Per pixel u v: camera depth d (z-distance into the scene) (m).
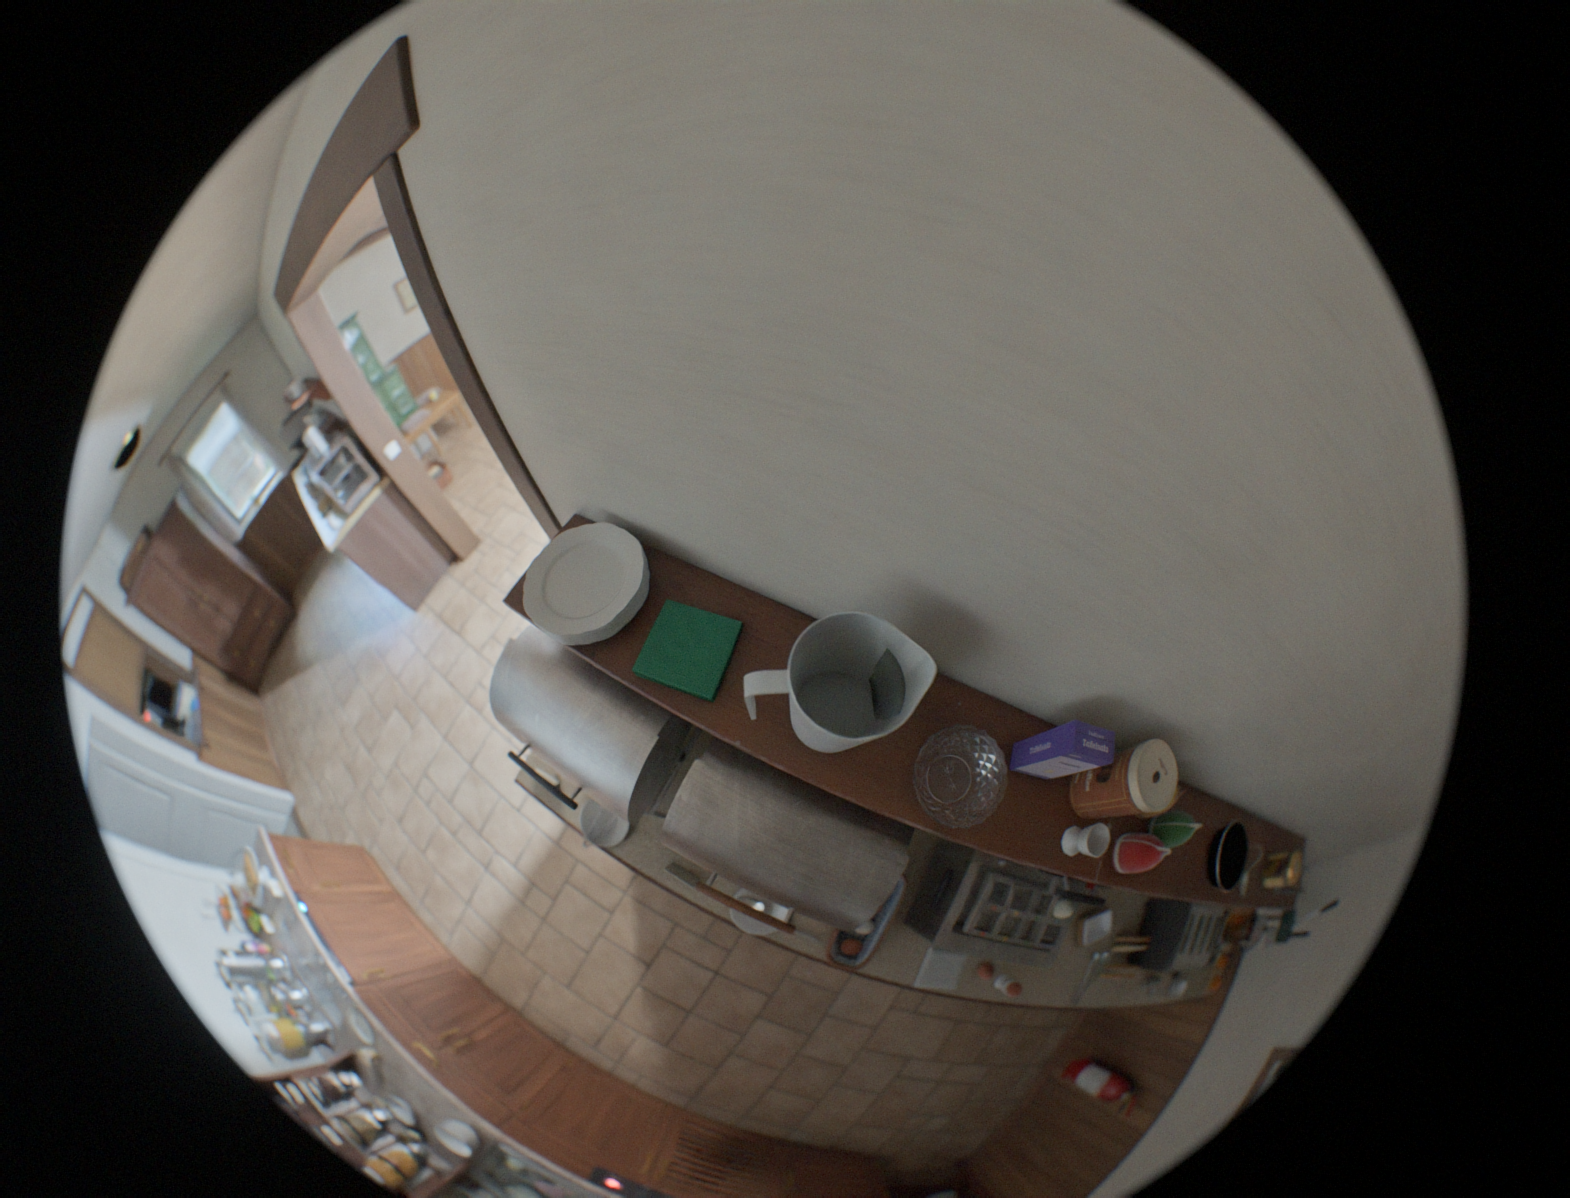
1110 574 0.274
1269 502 0.124
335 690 1.875
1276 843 0.271
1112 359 0.153
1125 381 0.158
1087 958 0.602
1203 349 0.104
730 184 0.168
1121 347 0.144
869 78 0.077
